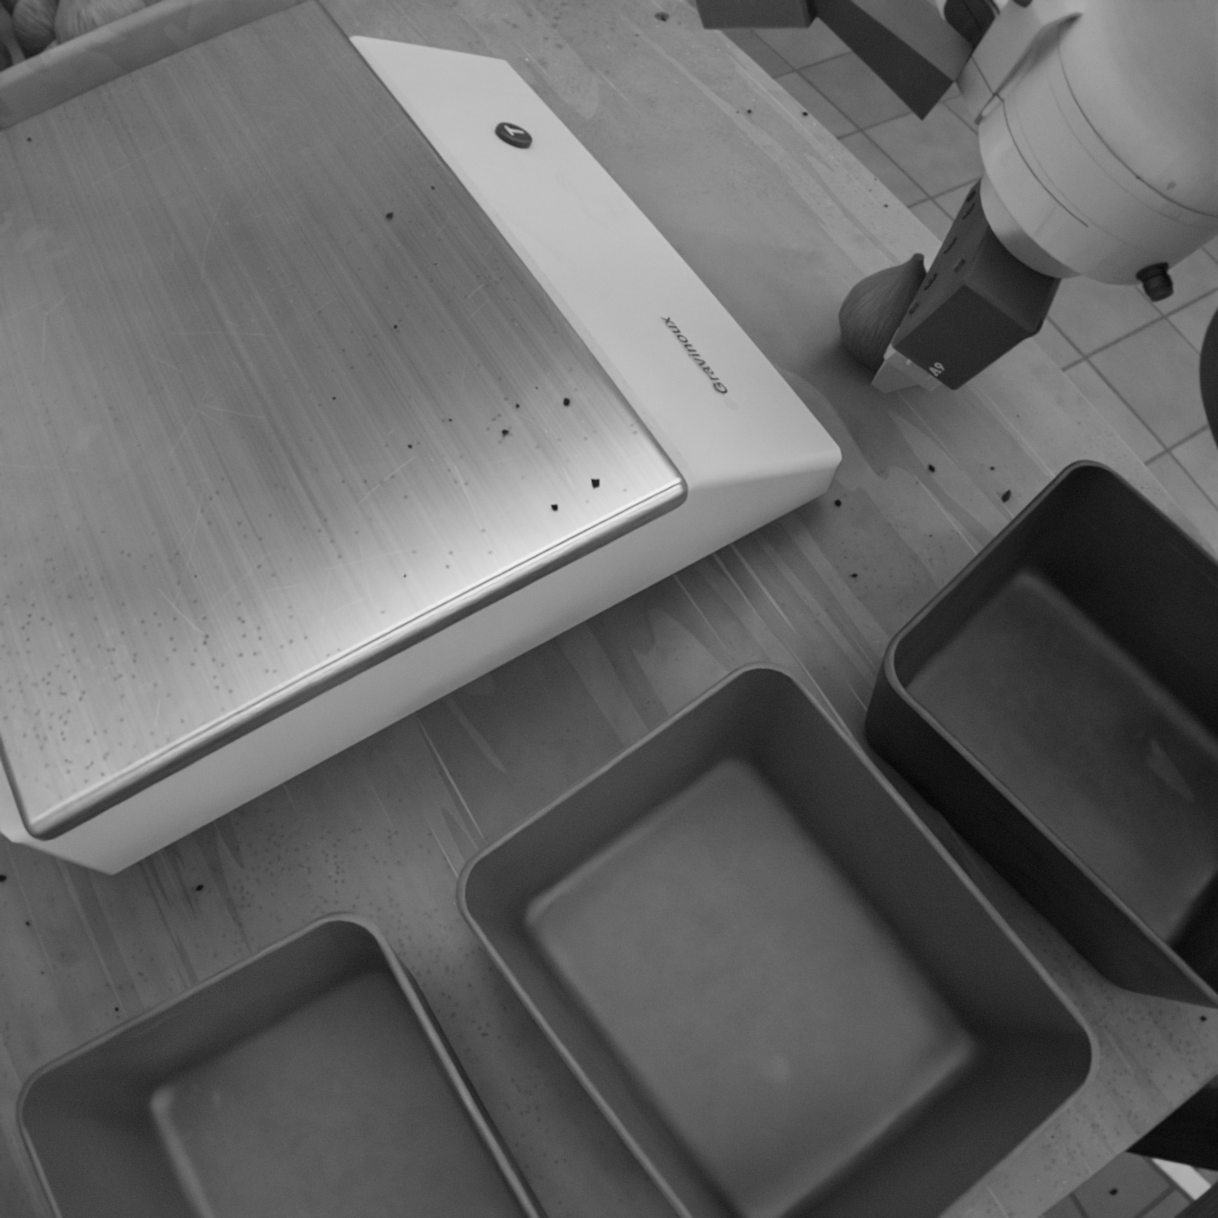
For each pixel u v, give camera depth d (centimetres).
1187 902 35.8
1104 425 44.4
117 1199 28.3
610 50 54.3
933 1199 26.8
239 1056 33.9
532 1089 33.9
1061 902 32.9
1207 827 36.9
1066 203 28.3
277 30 40.0
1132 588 37.2
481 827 37.5
